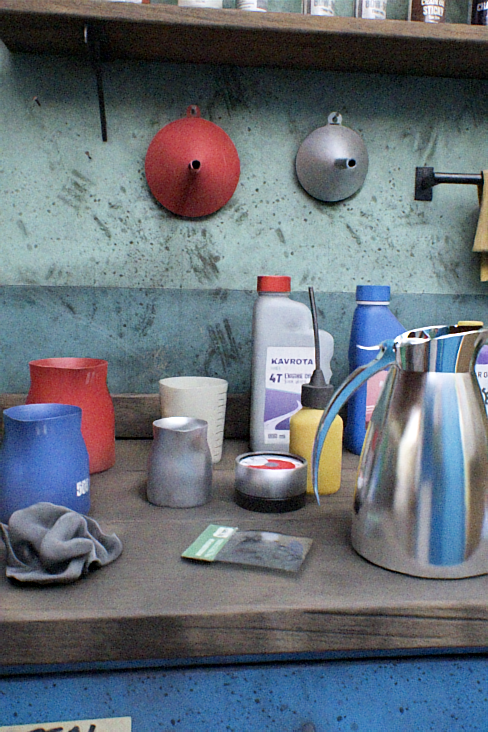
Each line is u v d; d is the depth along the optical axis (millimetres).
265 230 1018
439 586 540
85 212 985
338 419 768
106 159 980
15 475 640
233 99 990
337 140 971
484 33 873
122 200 989
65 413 711
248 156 1002
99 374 831
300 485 711
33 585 526
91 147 975
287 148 1007
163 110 981
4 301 987
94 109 970
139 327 1014
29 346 999
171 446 708
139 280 1006
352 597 517
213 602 504
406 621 513
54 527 530
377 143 1022
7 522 649
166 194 968
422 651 543
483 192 971
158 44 899
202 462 715
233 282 1022
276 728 534
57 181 976
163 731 523
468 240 1056
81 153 975
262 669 527
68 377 800
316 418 757
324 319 1045
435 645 518
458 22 1014
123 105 974
